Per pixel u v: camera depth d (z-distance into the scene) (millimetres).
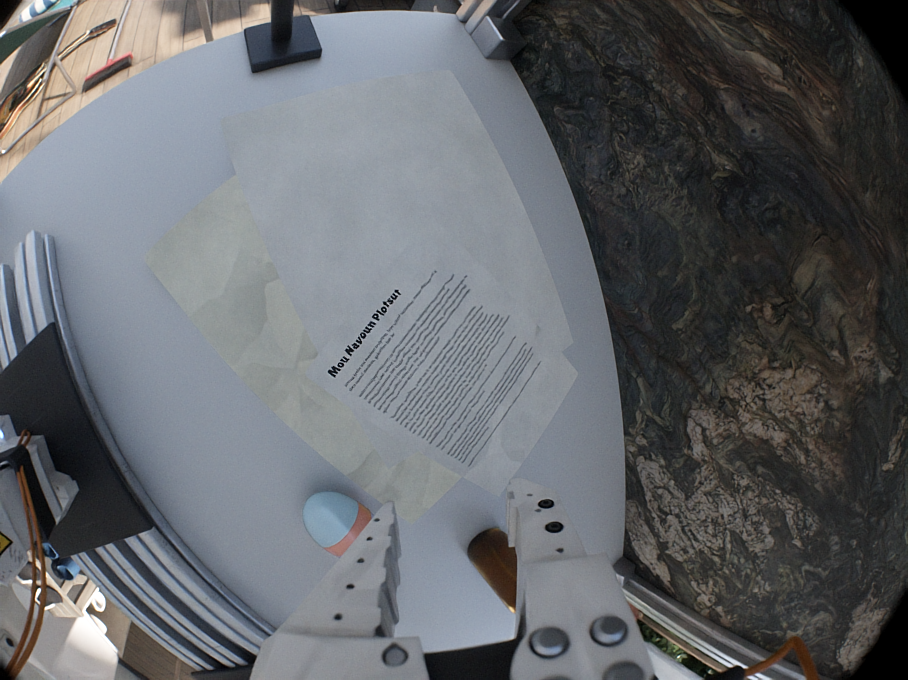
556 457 296
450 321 234
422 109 210
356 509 189
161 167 142
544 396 279
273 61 151
